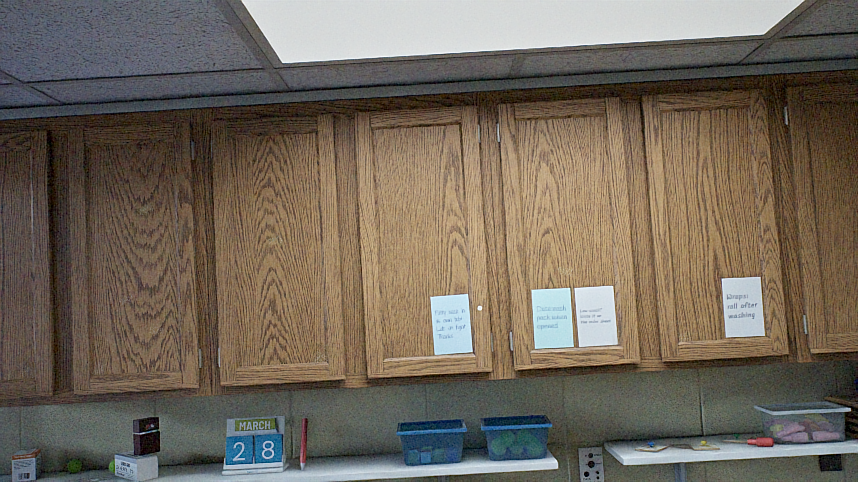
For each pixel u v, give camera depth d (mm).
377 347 2026
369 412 2336
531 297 2038
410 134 2073
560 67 2037
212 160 2069
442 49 1834
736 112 2067
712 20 1740
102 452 2337
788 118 2063
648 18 1703
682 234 2045
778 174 2067
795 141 2052
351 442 2330
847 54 2068
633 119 2083
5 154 2083
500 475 2318
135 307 2049
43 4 1444
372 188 2057
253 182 2069
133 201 2070
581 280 2039
